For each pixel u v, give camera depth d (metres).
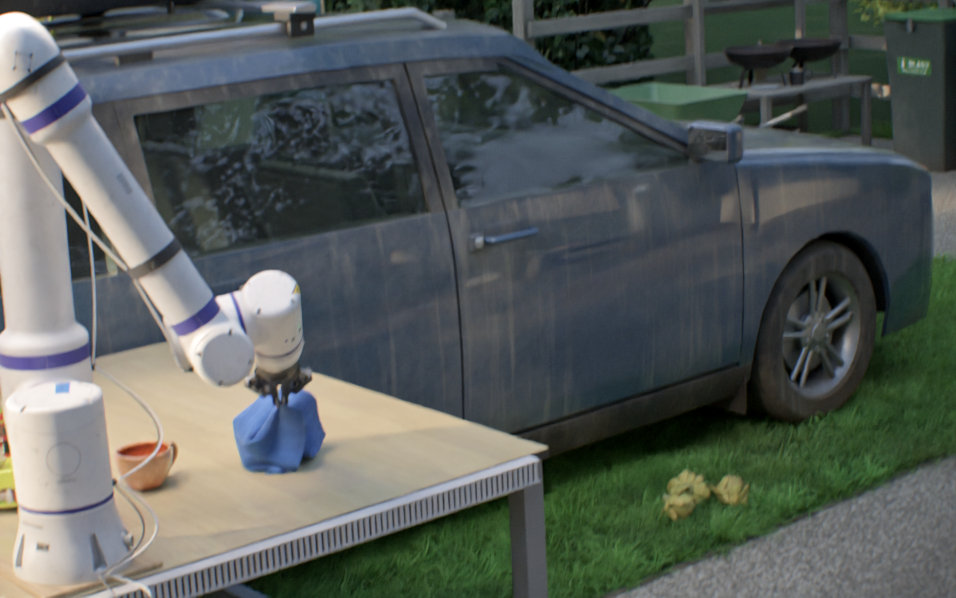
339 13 5.670
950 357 6.600
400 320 4.765
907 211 6.152
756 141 5.968
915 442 5.742
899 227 6.130
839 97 12.284
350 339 4.667
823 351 6.034
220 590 4.329
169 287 2.797
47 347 2.858
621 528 5.098
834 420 6.027
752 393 5.905
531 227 5.013
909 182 6.145
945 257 8.317
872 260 6.131
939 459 5.555
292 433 3.261
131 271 2.804
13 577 2.773
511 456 3.276
